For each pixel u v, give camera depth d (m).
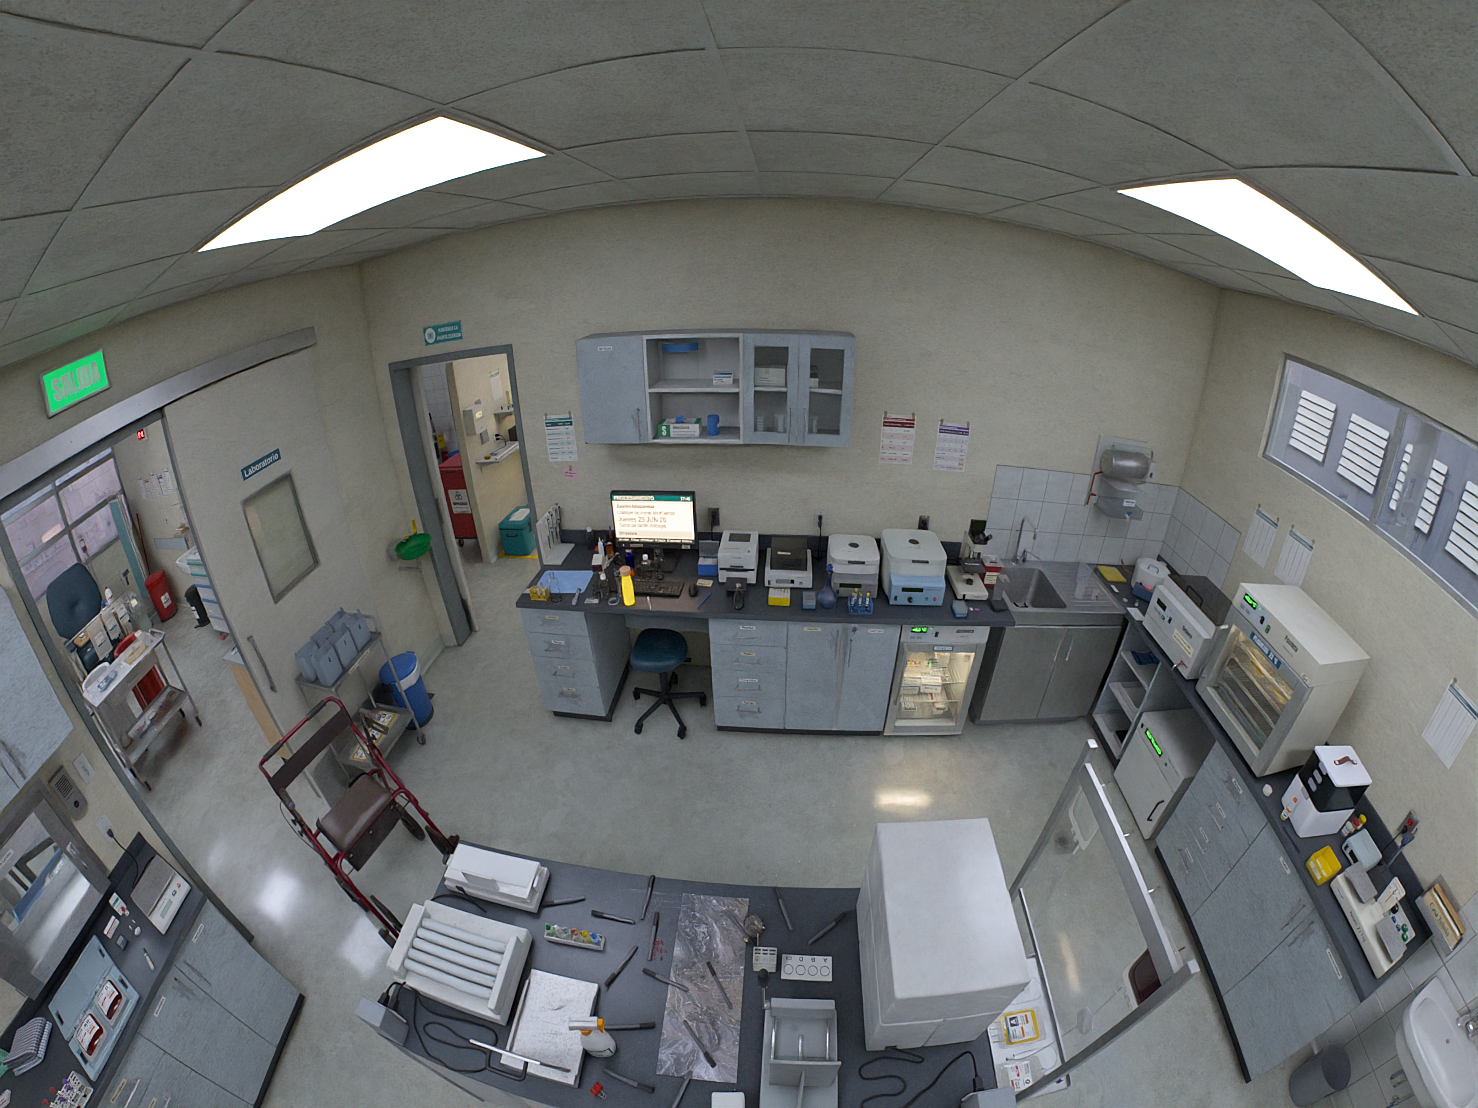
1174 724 2.462
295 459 2.106
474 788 2.698
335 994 1.495
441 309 2.620
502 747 2.991
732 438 2.744
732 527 3.263
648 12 0.545
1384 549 1.285
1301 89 0.294
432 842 2.345
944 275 2.516
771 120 1.125
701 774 2.945
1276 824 1.410
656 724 3.265
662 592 2.836
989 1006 0.906
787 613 2.729
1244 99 0.410
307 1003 1.393
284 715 2.030
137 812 0.968
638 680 3.611
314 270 2.045
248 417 1.719
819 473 3.081
